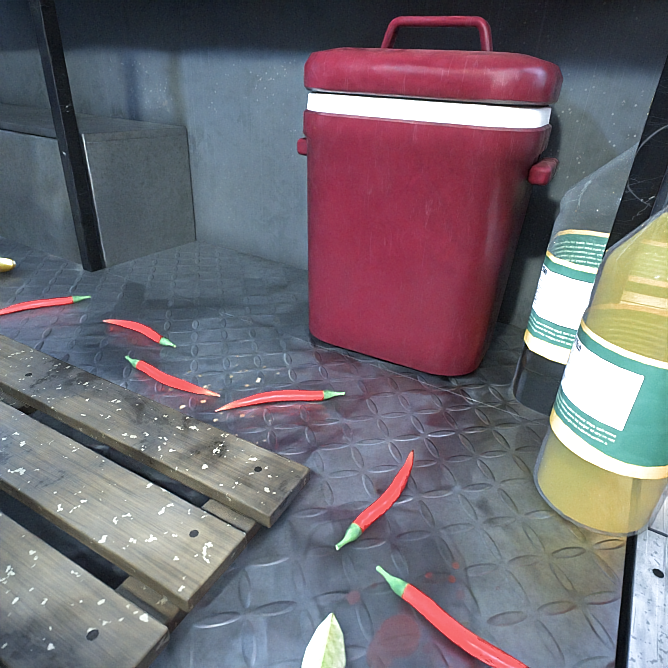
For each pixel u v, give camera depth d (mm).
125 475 404
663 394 340
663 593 366
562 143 637
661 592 366
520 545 398
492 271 548
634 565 388
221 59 863
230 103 888
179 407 538
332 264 611
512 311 757
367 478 456
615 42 571
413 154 507
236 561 372
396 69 478
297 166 863
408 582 363
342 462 473
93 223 849
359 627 331
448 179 501
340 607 343
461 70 453
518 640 329
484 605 350
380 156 524
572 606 353
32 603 304
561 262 487
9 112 1048
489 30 511
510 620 341
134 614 301
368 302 610
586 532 413
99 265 882
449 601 351
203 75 896
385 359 635
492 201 502
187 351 646
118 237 902
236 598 345
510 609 348
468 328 578
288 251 946
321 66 513
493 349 693
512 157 478
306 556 379
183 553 341
